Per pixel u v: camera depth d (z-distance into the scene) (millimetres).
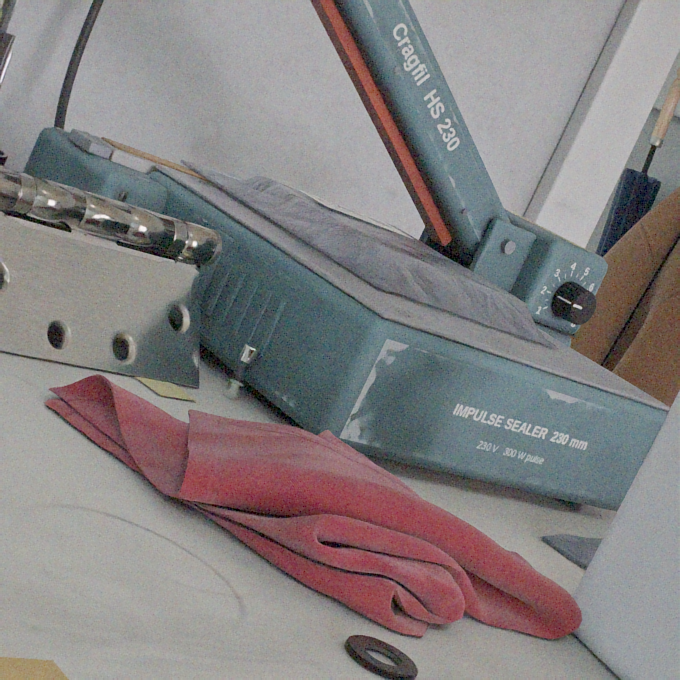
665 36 1125
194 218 619
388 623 387
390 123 739
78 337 506
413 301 593
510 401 572
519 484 598
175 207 633
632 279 2077
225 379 590
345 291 541
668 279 2049
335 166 1017
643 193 2215
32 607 304
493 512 575
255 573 387
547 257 794
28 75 858
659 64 1133
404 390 537
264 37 941
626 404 618
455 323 585
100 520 373
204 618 342
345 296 539
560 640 449
